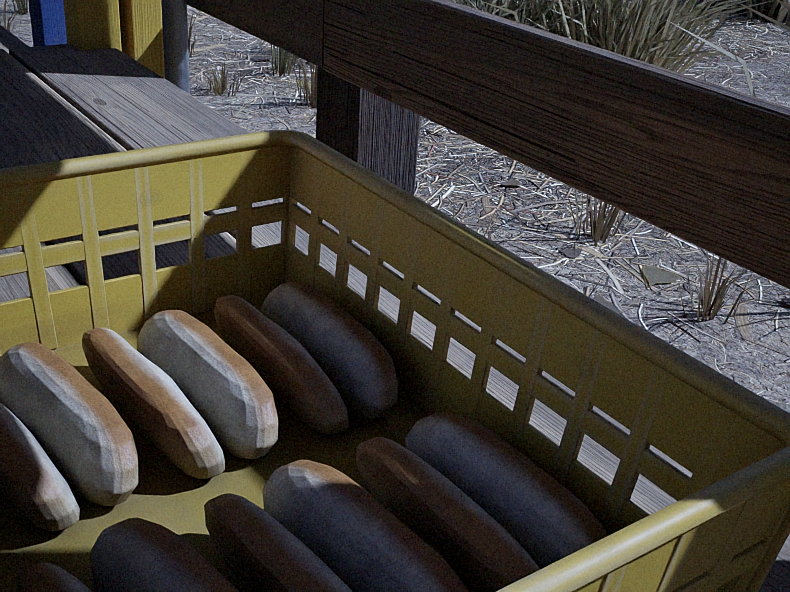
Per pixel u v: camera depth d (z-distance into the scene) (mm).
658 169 856
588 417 489
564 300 488
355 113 1291
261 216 698
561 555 455
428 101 1112
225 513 447
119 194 631
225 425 541
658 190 862
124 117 1098
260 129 2036
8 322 616
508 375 535
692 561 370
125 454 494
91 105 1130
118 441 496
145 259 656
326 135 1366
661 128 843
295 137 682
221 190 673
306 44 1309
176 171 648
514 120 998
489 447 502
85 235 626
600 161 912
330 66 1271
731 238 809
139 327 671
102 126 1075
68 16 1357
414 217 584
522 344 522
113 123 1077
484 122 1039
